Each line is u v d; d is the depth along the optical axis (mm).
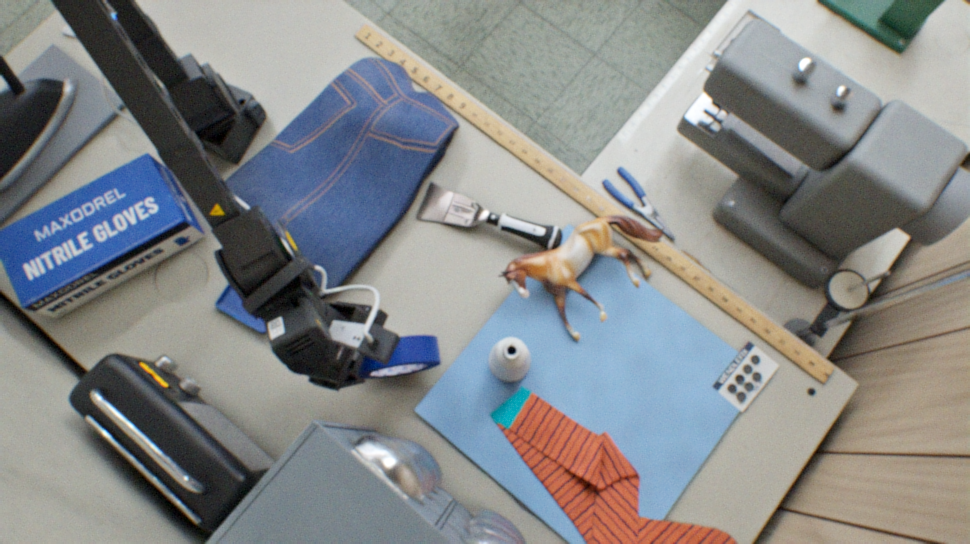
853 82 905
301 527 602
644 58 2104
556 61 2101
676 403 951
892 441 819
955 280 730
